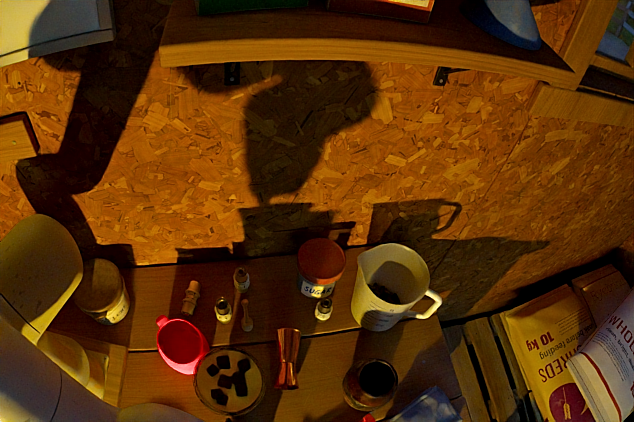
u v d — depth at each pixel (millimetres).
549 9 445
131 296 698
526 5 327
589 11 427
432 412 613
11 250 230
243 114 517
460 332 1457
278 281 769
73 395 193
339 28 287
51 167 493
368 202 735
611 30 6331
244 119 524
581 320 1182
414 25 315
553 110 598
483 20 341
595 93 592
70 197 552
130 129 487
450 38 312
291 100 516
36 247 243
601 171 850
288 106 523
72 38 340
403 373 680
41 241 248
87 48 373
